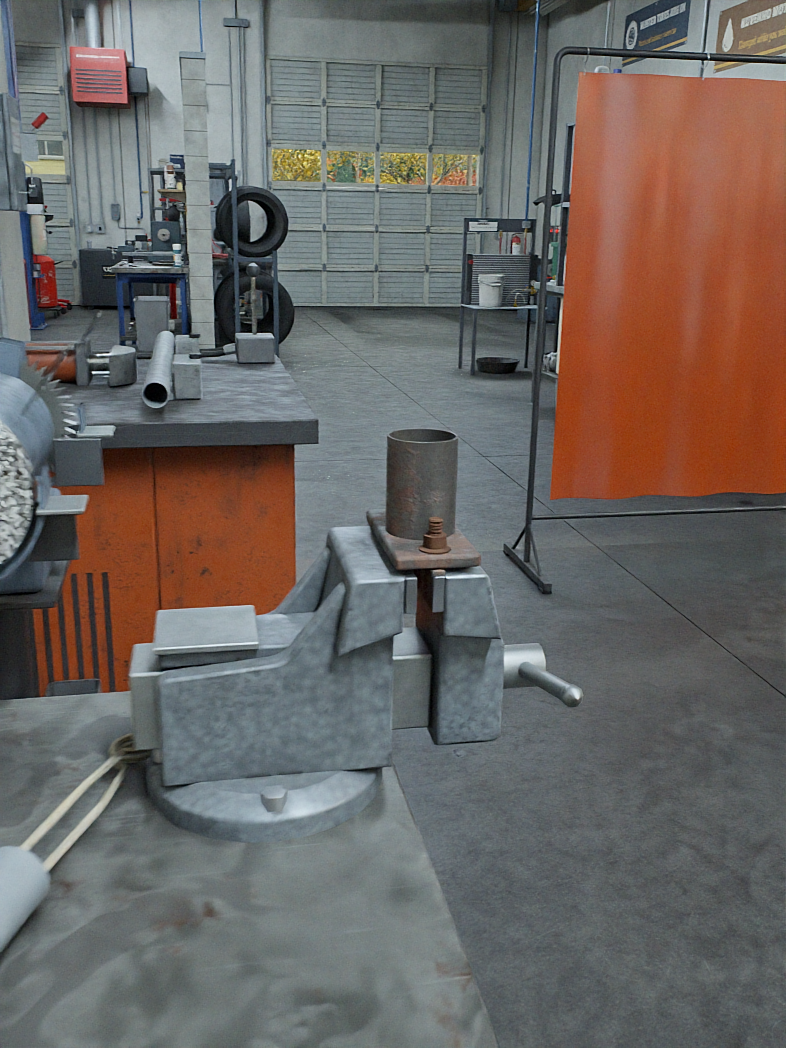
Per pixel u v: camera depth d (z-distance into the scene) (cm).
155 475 196.5
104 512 196.7
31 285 1187.5
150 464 195.8
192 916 59.7
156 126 1489.6
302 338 1159.0
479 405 743.2
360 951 57.1
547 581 362.4
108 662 205.6
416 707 73.0
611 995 173.2
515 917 192.1
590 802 230.9
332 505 471.1
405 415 698.7
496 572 383.4
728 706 278.8
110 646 204.7
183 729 67.7
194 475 198.0
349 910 60.4
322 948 57.2
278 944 57.5
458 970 55.7
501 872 205.3
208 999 53.4
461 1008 53.1
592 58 1392.9
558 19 1513.4
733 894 200.1
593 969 179.2
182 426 186.9
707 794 235.2
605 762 248.3
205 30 1466.0
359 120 1538.0
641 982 176.4
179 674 67.2
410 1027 51.8
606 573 384.6
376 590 65.9
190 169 865.7
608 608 349.1
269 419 190.2
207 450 197.1
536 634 325.6
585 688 288.0
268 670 67.7
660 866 208.3
